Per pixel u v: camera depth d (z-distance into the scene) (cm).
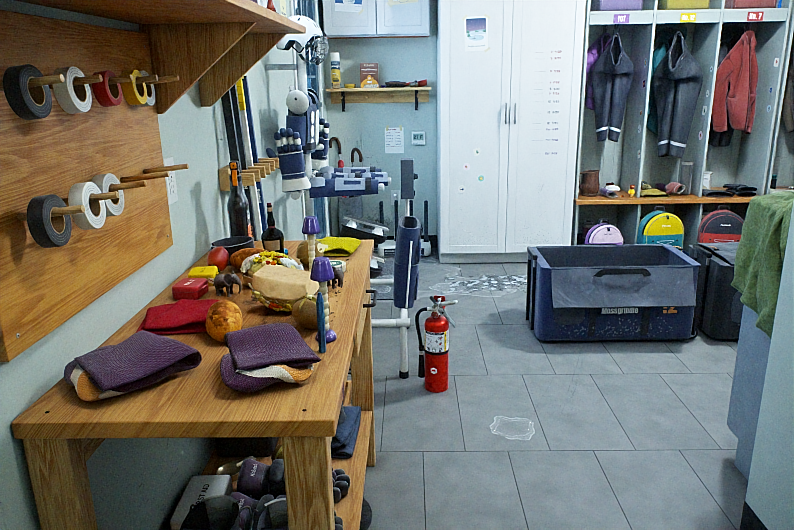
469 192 439.9
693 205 458.9
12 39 96.6
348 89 451.6
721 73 432.9
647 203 444.5
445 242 449.6
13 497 99.0
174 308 139.7
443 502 203.0
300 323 129.3
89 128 119.4
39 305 102.7
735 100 433.2
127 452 138.6
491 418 252.1
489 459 225.3
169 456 162.4
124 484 137.0
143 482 146.7
